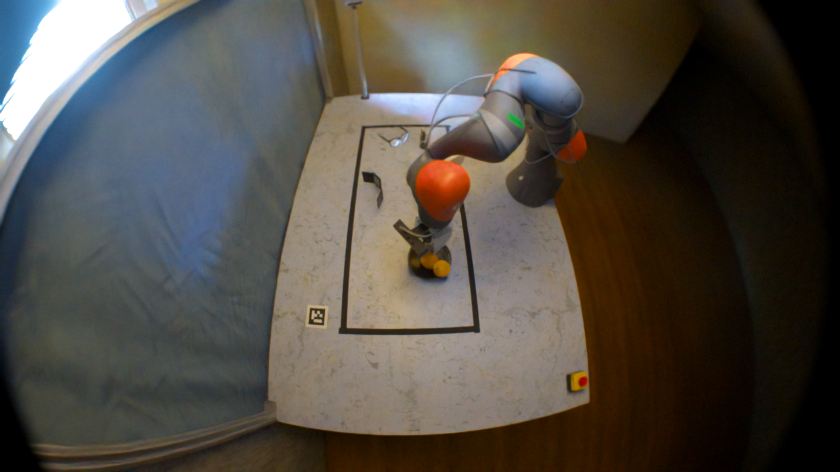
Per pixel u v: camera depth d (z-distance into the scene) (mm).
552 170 916
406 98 1430
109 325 195
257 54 601
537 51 1697
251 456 540
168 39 221
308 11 835
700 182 2523
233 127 586
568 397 721
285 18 696
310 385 756
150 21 132
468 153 555
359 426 701
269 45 655
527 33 1539
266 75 701
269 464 621
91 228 167
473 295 906
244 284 698
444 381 775
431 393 757
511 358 803
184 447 257
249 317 718
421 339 839
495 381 770
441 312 880
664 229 1964
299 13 788
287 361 788
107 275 203
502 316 871
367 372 786
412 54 1873
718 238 1957
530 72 430
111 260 215
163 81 268
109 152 185
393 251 979
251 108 662
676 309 1545
